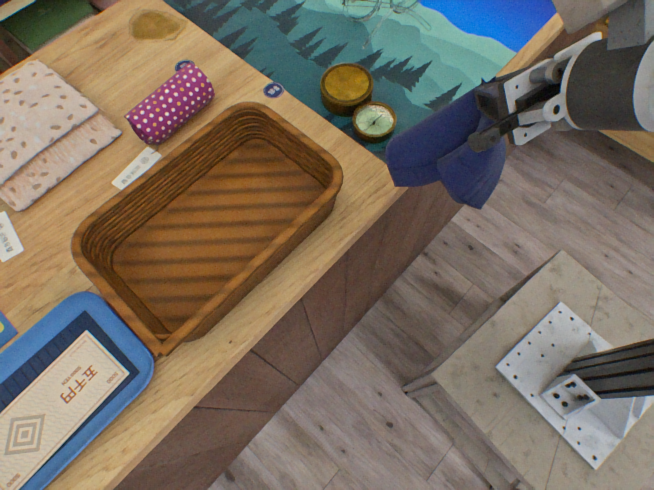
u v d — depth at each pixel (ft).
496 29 2.115
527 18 2.143
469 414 2.668
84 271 1.380
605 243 4.802
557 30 2.127
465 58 2.035
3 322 1.540
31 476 1.322
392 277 3.967
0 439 1.363
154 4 2.249
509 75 1.088
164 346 1.268
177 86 1.778
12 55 4.987
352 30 2.133
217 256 1.607
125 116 1.731
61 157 1.769
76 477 1.330
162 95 1.760
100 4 5.886
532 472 2.528
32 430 1.373
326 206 1.547
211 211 1.688
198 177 1.732
